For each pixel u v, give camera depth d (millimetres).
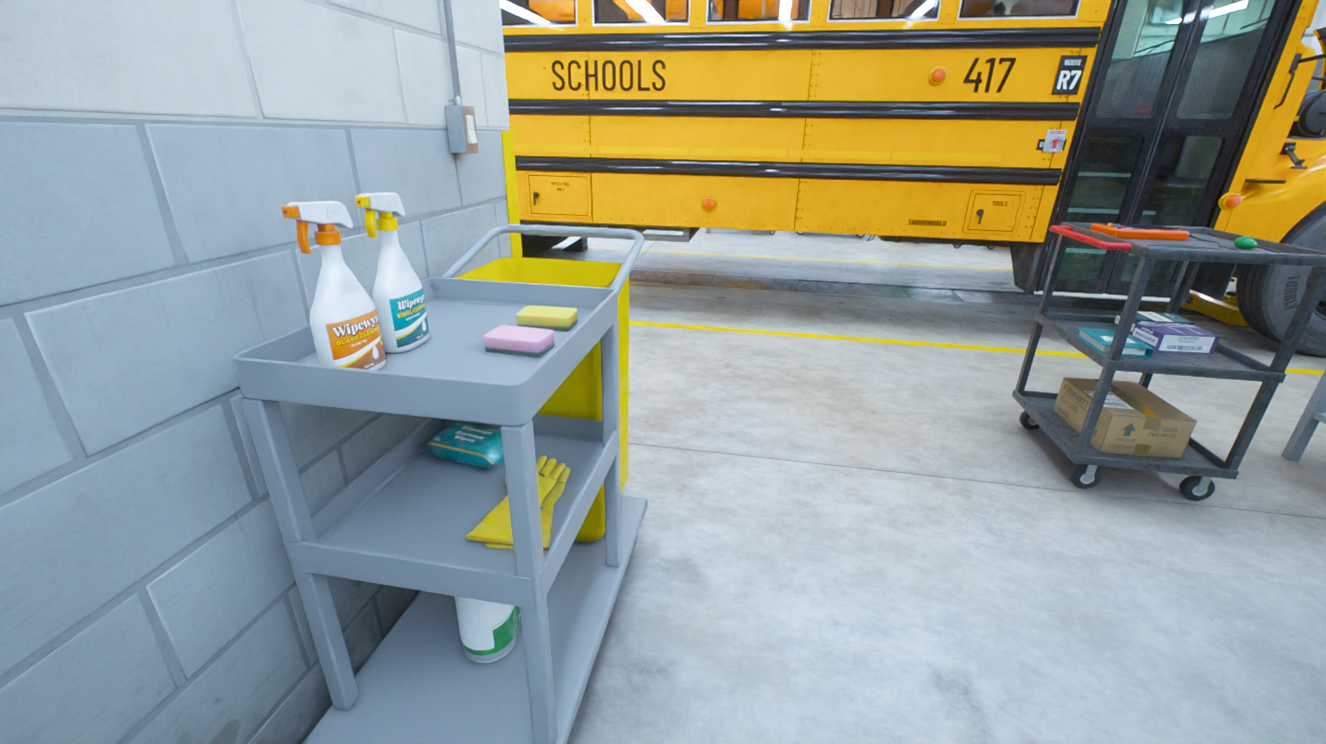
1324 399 2257
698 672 1389
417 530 1065
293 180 1006
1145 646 1481
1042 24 3075
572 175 3847
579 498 1077
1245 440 1935
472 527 1076
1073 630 1526
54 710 715
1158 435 2076
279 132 969
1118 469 2282
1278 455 2405
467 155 1571
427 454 1316
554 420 1387
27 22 633
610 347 1251
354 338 866
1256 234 3268
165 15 774
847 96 3376
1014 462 2320
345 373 795
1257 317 3566
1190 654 1460
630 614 1554
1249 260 1729
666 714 1287
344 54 1097
